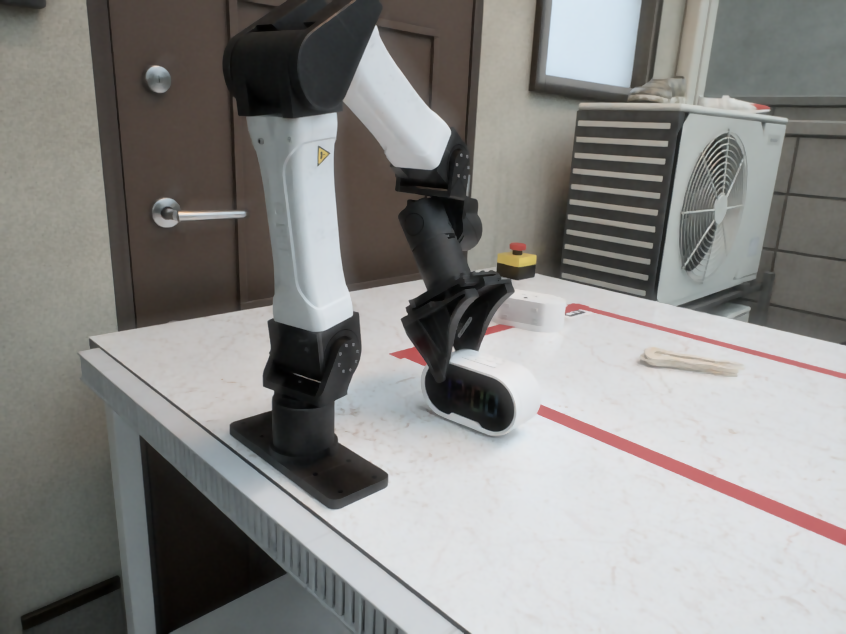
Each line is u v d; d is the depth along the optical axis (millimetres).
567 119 1884
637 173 1625
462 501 597
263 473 631
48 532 1100
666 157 1565
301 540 535
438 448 694
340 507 576
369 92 605
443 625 451
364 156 1396
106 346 948
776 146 2036
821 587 506
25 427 1036
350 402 798
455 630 447
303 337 619
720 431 769
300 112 522
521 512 585
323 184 574
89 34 974
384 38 1361
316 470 618
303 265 579
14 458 1035
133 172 1066
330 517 563
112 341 970
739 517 594
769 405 854
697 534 565
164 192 1110
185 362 902
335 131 563
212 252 1198
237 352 950
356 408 782
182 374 859
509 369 718
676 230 1663
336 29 522
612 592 488
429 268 739
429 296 732
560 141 1884
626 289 1697
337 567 505
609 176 1678
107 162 1030
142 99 1050
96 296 1065
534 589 487
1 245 954
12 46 908
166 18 1047
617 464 679
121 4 997
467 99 1583
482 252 1749
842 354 1080
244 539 1408
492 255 1783
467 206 811
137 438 1030
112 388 840
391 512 575
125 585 1100
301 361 618
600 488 631
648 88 1629
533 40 1692
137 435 1028
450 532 551
